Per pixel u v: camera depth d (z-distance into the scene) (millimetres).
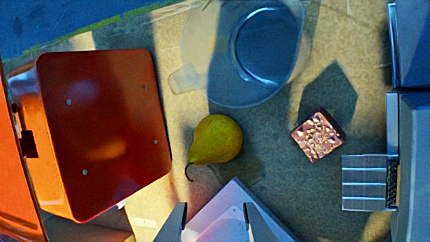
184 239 524
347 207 318
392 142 288
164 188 541
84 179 356
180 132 495
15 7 2124
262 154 434
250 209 239
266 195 445
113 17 1644
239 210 448
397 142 285
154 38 479
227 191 457
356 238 391
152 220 577
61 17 1866
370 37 332
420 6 245
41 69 313
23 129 356
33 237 307
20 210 312
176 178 522
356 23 336
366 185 303
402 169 260
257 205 438
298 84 387
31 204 287
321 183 400
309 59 373
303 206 420
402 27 257
